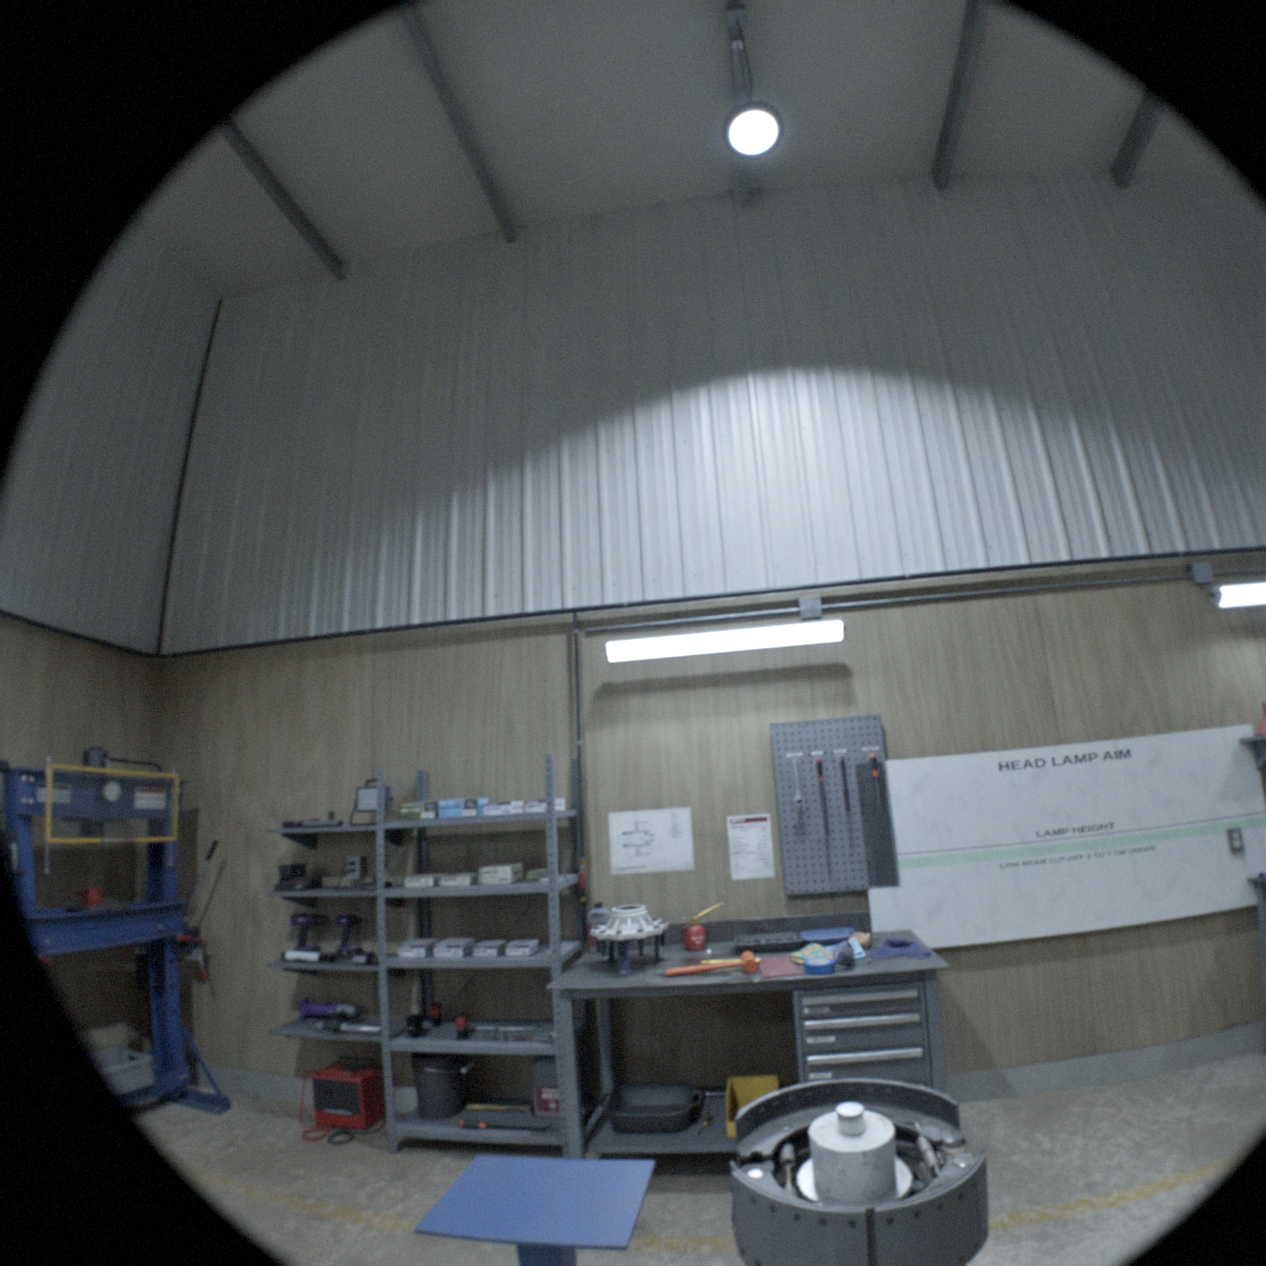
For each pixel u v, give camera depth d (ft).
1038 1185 6.742
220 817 11.271
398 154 11.170
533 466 12.102
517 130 11.074
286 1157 8.115
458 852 10.715
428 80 9.800
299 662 11.721
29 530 9.153
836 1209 2.269
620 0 8.759
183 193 10.609
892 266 12.261
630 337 12.438
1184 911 9.270
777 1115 3.333
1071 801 9.798
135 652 11.369
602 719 10.930
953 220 12.375
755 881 10.165
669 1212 7.102
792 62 10.113
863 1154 2.658
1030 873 9.651
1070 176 12.394
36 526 9.317
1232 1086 7.857
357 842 10.919
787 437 11.708
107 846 10.416
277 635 11.886
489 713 11.148
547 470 12.054
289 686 11.645
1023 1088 9.130
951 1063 9.323
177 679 11.949
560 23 9.060
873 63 10.116
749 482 11.602
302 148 10.559
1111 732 10.063
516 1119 8.992
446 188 12.155
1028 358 11.582
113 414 11.011
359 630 11.506
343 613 11.825
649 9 8.988
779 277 12.406
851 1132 2.801
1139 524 10.688
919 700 10.477
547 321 12.762
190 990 10.663
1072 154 11.873
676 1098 8.877
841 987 7.718
